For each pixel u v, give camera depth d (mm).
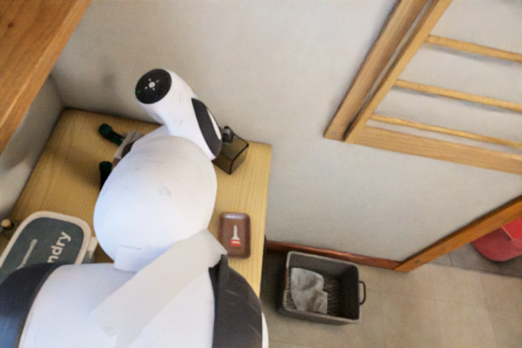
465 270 1982
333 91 875
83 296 247
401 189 1230
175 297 257
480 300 1903
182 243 284
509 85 802
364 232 1571
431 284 1906
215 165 1010
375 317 1766
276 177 1252
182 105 582
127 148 607
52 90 951
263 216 951
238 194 974
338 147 1065
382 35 708
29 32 501
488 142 974
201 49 808
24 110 460
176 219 280
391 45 725
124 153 599
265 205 970
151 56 842
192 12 730
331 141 1044
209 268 282
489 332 1820
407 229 1498
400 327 1760
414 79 816
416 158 1070
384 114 924
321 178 1225
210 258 289
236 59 822
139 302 246
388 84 779
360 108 915
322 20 714
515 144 912
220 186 978
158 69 588
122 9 742
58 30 512
